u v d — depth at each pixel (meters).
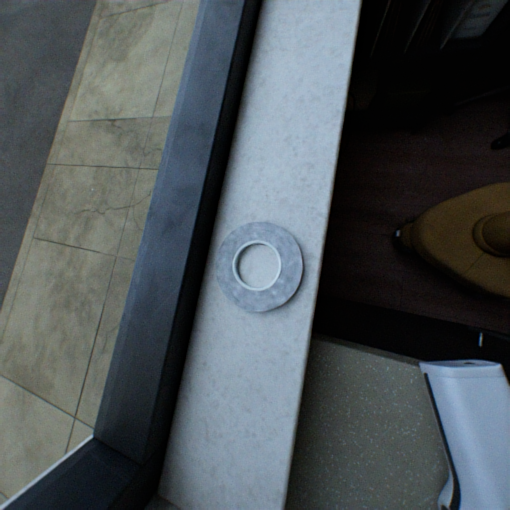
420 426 0.179
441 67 0.864
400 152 1.047
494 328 0.845
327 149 0.164
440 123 1.016
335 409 0.198
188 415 0.162
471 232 0.704
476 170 0.945
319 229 0.156
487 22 0.612
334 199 1.101
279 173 0.172
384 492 0.178
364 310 0.615
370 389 0.192
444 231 0.726
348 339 0.252
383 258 0.995
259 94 0.189
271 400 0.147
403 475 0.177
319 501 0.190
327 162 0.162
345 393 0.197
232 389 0.156
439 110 1.027
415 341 0.315
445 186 0.969
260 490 0.140
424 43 0.695
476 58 0.675
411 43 0.707
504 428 0.123
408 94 0.890
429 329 0.475
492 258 0.678
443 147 0.997
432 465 0.173
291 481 0.199
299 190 0.165
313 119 0.171
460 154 0.973
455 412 0.133
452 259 0.707
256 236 0.162
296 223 0.162
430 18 0.628
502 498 0.118
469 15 0.605
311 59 0.180
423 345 0.298
